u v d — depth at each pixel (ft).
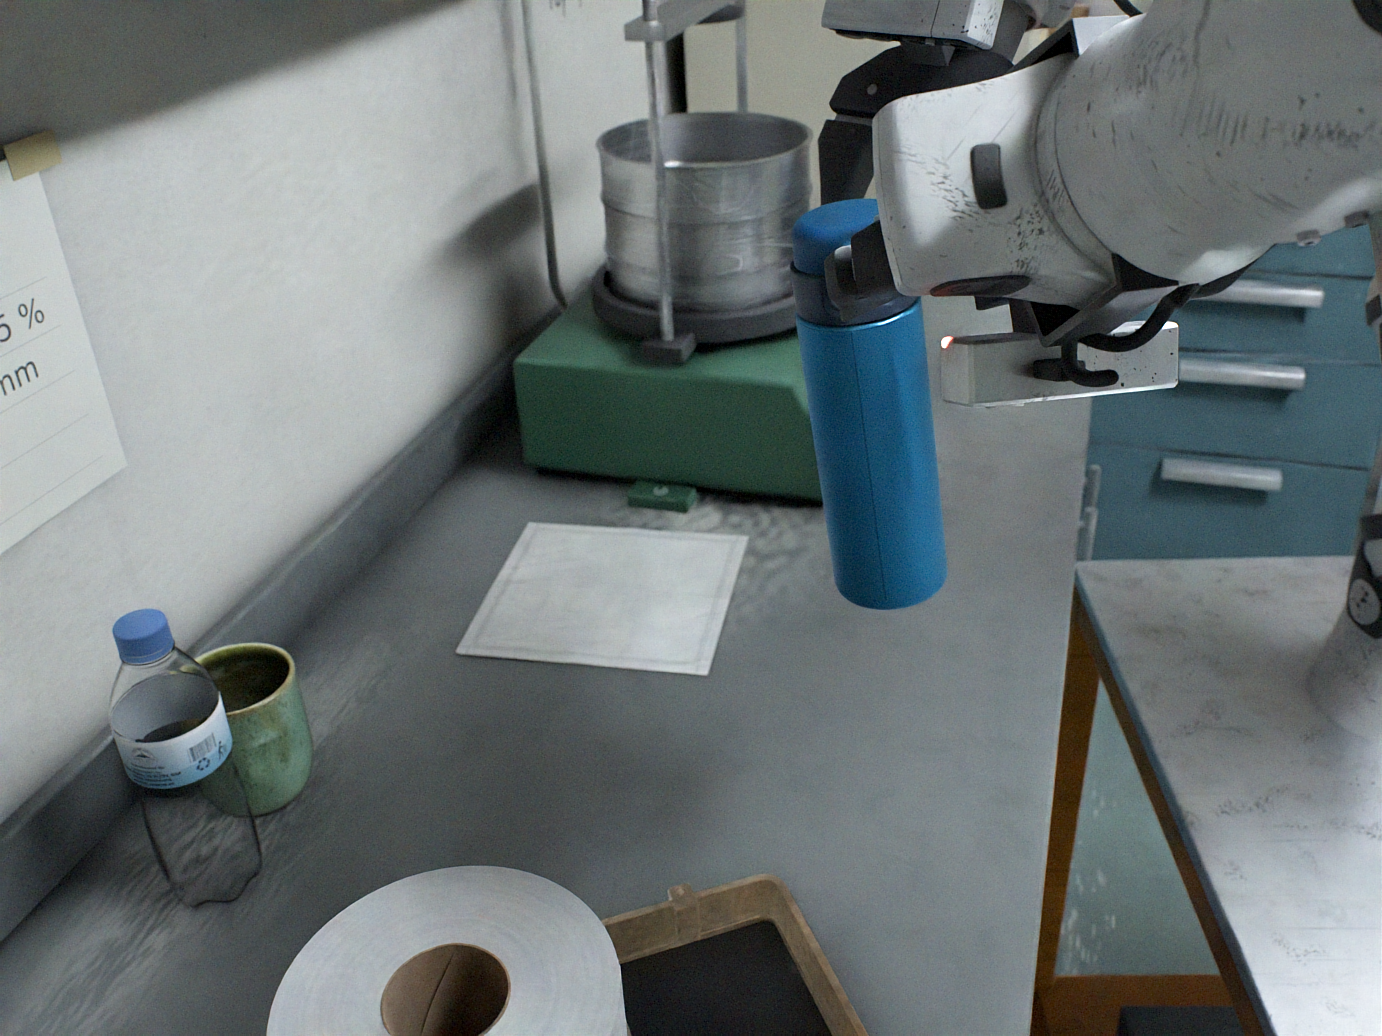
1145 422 7.618
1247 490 7.635
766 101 5.756
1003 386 1.552
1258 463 7.532
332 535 3.528
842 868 2.622
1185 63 1.104
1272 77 1.026
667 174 3.675
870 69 2.228
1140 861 6.409
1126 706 3.705
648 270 3.857
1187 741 3.471
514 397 4.566
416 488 3.954
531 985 1.481
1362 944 2.864
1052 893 4.903
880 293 1.666
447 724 3.076
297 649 3.371
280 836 2.772
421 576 3.654
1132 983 5.189
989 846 2.657
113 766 2.795
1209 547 7.894
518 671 3.246
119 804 2.828
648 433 3.903
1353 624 3.447
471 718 3.092
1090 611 4.052
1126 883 6.289
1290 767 3.366
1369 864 3.065
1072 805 4.670
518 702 3.138
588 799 2.830
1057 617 3.347
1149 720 3.552
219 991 2.421
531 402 3.978
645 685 3.174
